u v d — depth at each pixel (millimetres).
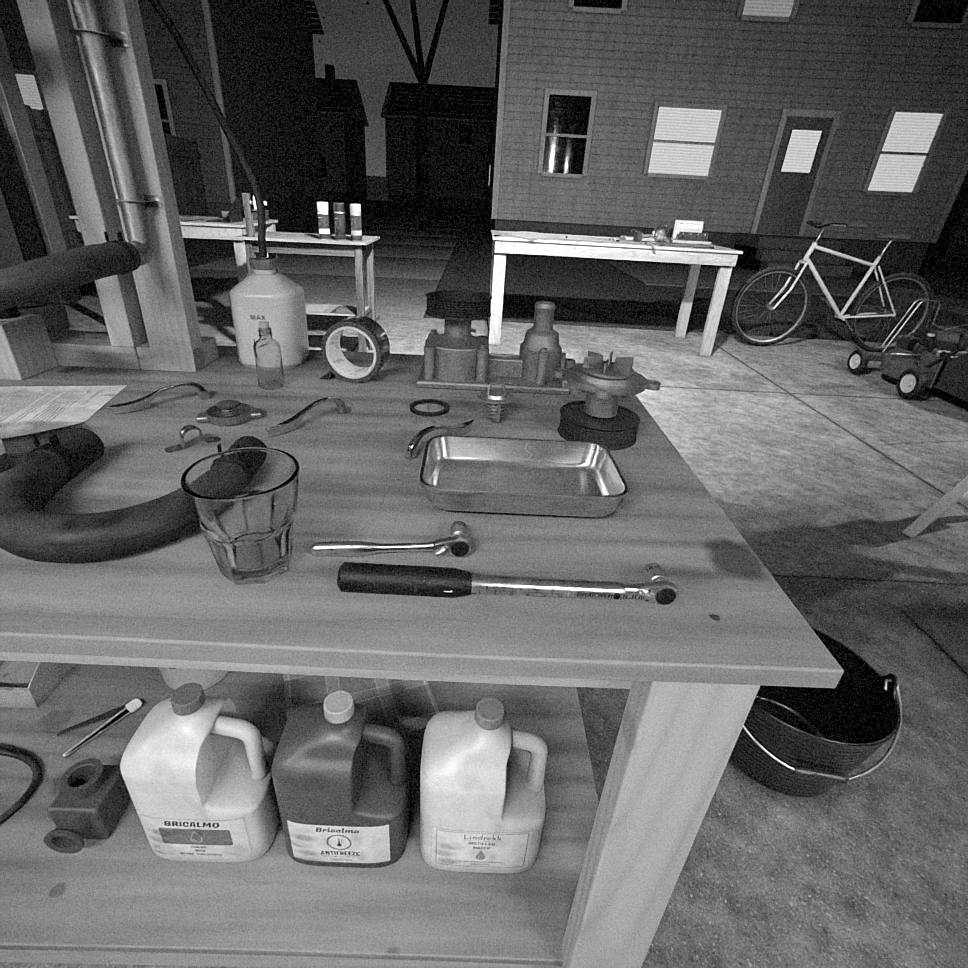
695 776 480
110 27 678
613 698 1301
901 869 992
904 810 1090
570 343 4411
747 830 1038
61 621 382
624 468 644
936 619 1610
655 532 523
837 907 933
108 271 688
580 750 958
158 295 828
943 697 1350
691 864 979
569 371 708
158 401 763
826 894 949
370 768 767
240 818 723
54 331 928
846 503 2226
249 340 889
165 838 740
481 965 739
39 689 981
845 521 2096
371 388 853
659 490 599
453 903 741
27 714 968
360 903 736
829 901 940
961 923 924
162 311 839
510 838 730
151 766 679
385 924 717
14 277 600
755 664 377
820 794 1094
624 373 674
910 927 914
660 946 870
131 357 874
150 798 699
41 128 7294
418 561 465
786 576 1764
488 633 393
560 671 378
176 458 612
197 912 719
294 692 1037
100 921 707
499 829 720
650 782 485
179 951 690
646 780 484
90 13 647
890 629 1561
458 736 709
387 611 408
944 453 2747
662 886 567
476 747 691
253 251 3302
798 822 1056
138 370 880
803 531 2017
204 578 431
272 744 810
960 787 1140
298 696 1029
